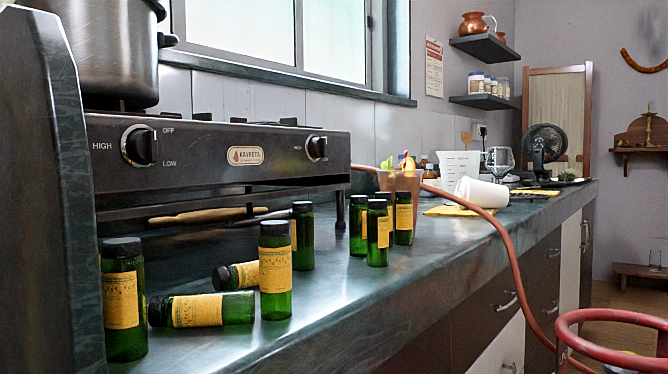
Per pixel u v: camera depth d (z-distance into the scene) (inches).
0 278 12.54
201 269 25.45
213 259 27.90
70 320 9.78
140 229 38.54
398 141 78.08
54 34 10.30
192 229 39.54
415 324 24.27
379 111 72.42
